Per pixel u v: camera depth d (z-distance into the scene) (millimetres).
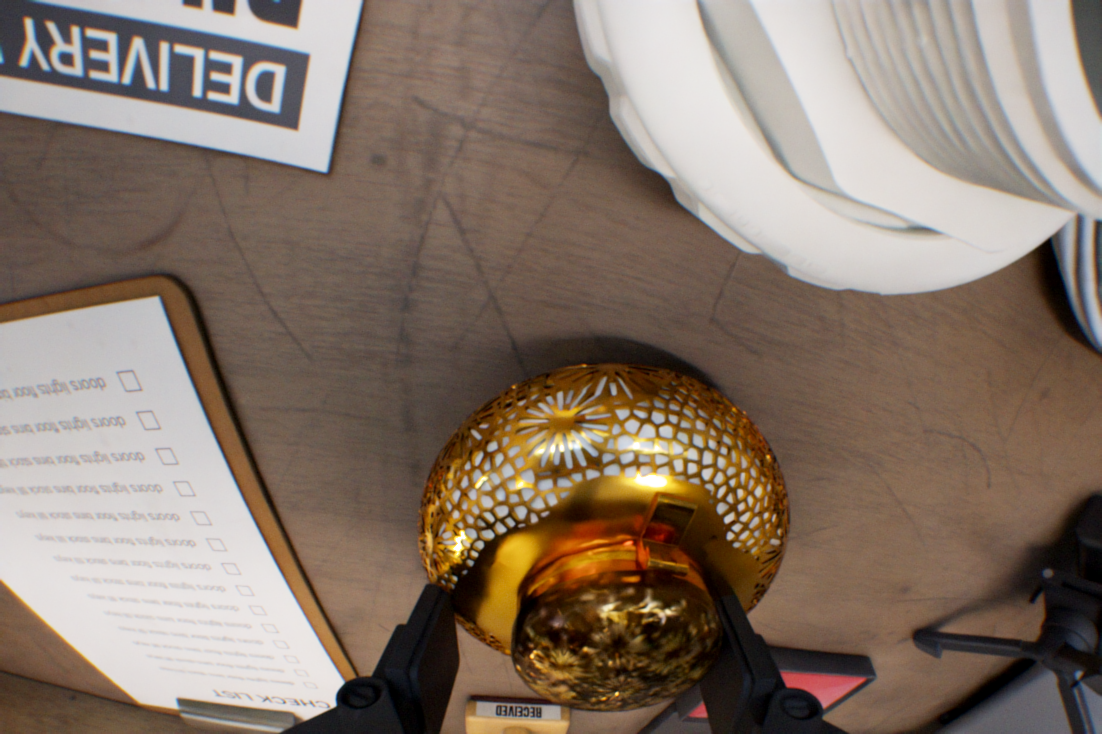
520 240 110
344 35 70
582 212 105
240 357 125
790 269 65
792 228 55
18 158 73
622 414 107
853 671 262
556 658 111
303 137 84
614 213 105
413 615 123
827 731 99
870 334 128
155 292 104
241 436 143
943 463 165
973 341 127
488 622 142
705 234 109
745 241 62
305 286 113
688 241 111
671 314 125
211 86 72
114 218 90
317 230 102
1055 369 132
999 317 120
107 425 130
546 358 134
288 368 130
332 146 87
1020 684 299
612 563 113
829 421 151
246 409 138
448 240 108
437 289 117
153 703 299
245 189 92
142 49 63
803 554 201
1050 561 218
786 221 55
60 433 130
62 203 83
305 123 82
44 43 57
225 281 108
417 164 94
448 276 115
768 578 138
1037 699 280
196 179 88
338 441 150
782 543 132
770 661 122
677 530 113
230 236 100
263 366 128
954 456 162
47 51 58
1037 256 104
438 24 72
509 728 277
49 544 170
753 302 122
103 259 96
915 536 196
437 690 124
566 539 116
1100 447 158
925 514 186
